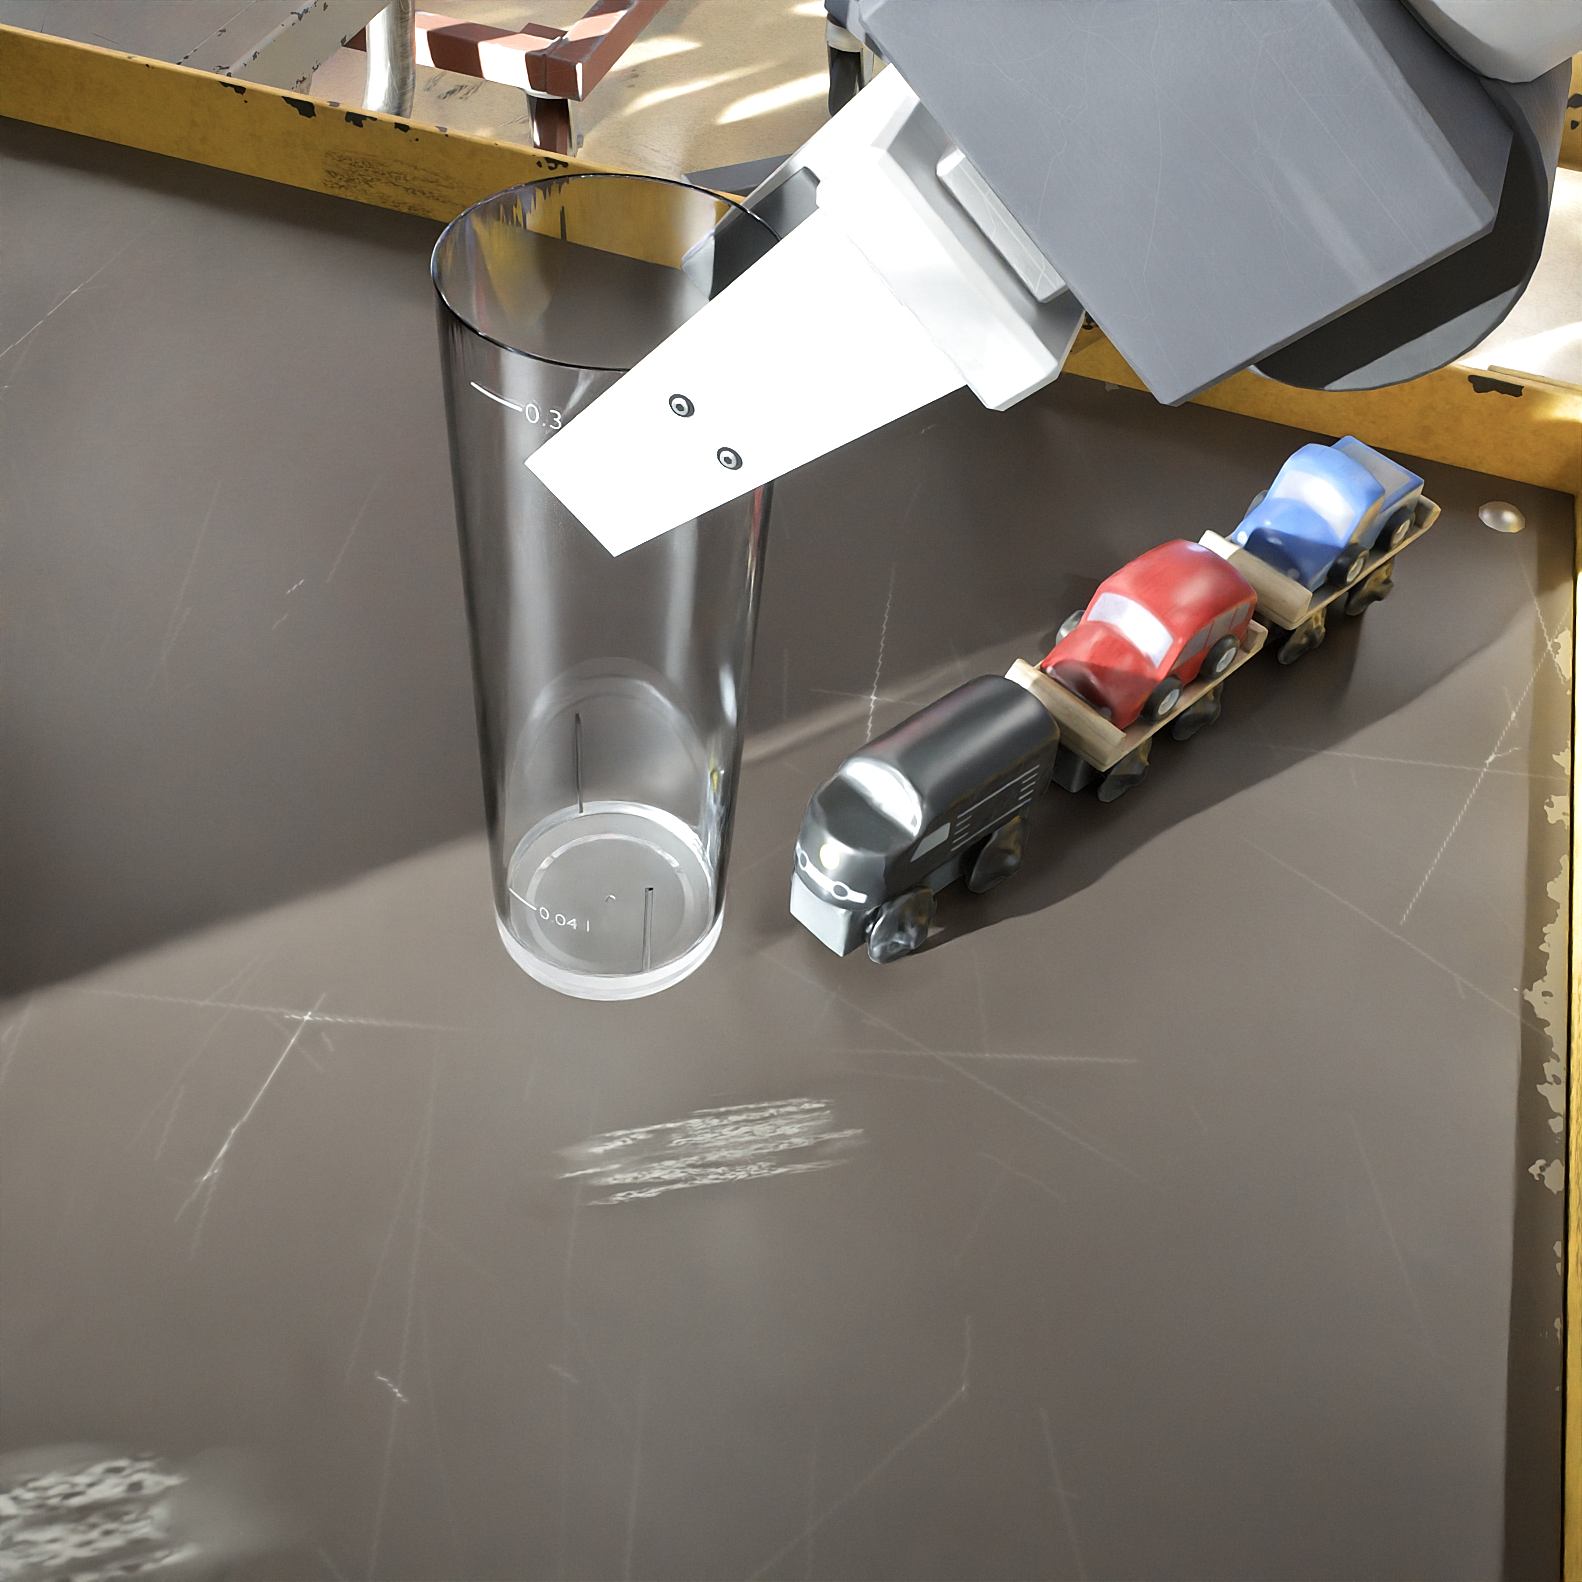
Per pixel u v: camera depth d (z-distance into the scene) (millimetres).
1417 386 547
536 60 1857
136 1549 311
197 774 432
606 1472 327
